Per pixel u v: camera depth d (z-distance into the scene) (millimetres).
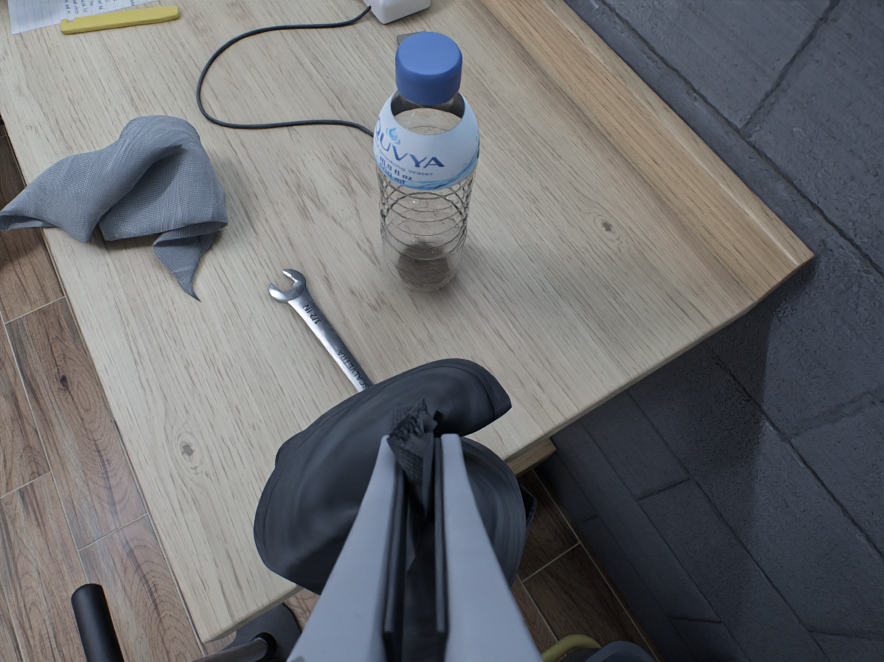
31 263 1481
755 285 459
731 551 726
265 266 470
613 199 508
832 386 464
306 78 557
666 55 456
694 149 457
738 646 833
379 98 549
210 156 515
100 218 462
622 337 453
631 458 857
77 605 605
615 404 821
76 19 576
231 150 518
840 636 607
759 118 410
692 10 416
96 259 468
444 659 69
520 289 468
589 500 1105
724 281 476
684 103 463
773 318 487
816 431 503
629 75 488
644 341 452
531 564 1217
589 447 981
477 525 83
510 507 219
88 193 445
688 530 803
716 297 470
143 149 444
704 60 428
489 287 468
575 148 530
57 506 1236
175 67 559
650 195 511
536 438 418
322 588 359
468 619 67
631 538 1006
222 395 424
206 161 459
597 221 497
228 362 435
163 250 461
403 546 89
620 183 515
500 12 587
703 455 681
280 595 370
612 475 950
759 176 433
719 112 438
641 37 470
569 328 454
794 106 383
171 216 456
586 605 1186
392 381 247
